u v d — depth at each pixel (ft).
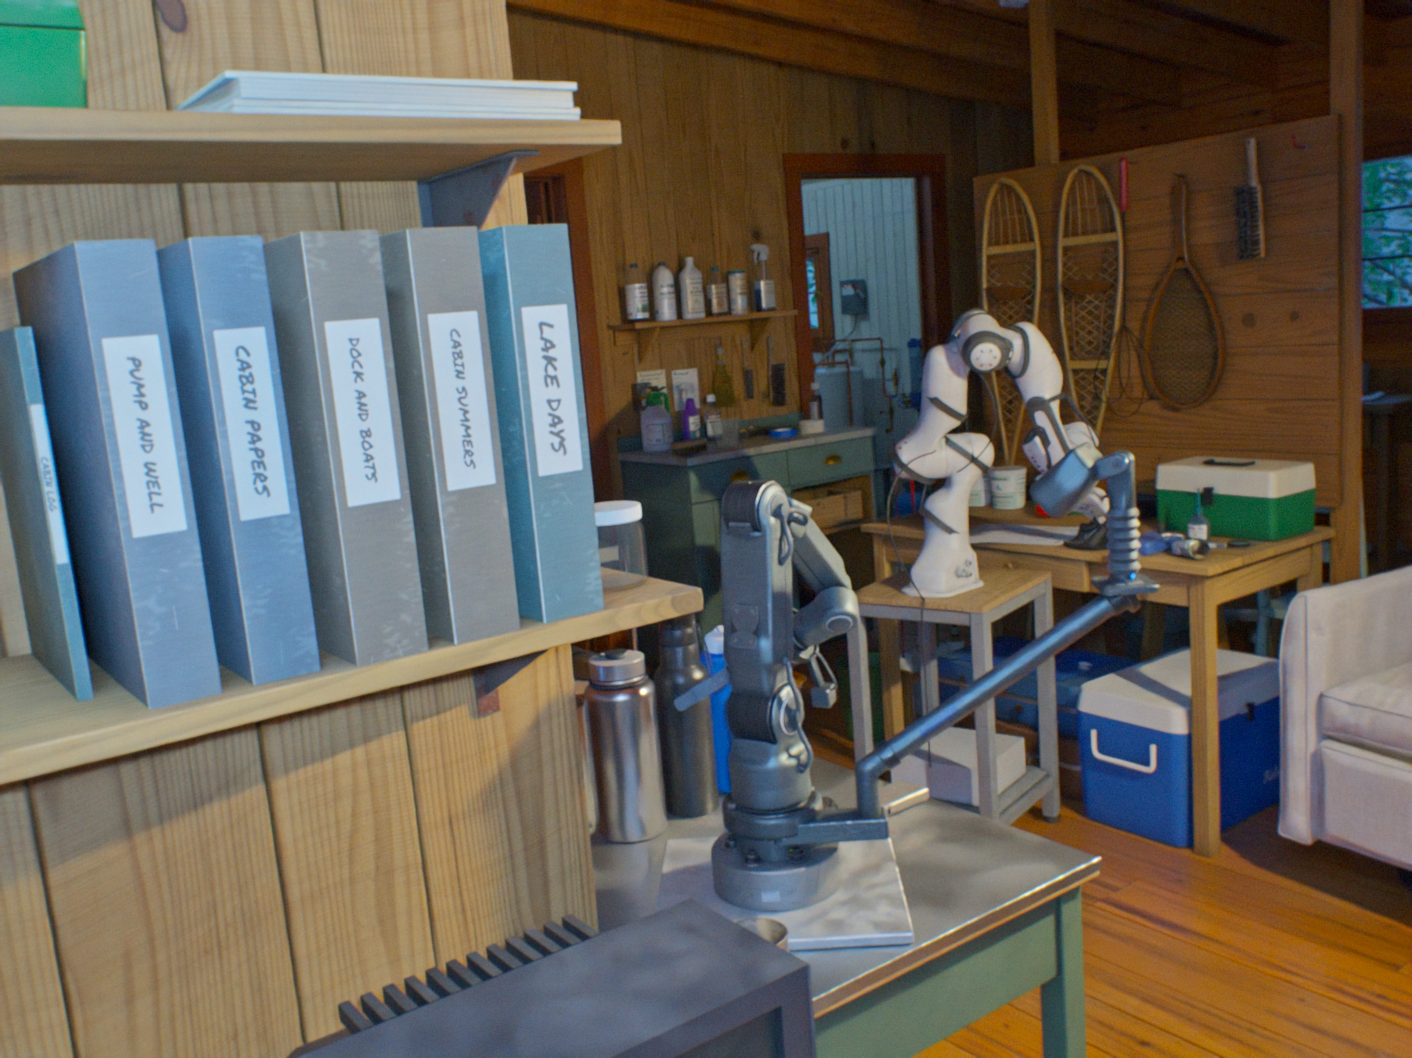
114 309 2.582
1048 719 11.192
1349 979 8.524
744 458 16.533
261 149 2.969
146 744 2.629
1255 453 11.508
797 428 18.624
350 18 3.679
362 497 2.871
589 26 16.468
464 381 2.991
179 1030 3.646
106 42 3.314
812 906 4.585
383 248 3.006
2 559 3.277
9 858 3.349
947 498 10.619
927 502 10.745
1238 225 11.023
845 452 17.554
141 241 2.600
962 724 12.839
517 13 15.865
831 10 15.219
